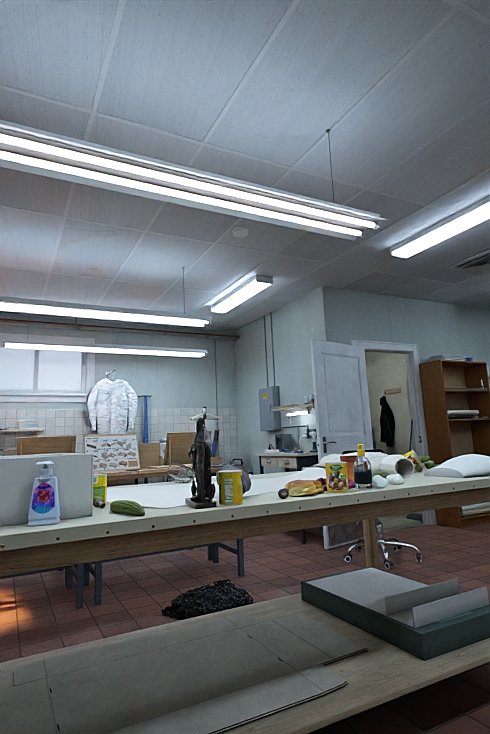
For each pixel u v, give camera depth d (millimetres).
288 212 2427
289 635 2028
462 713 1778
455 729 1685
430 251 4409
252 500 1514
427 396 5597
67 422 5914
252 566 3934
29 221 3499
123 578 3752
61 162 1925
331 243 4125
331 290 5315
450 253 4481
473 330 6374
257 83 2245
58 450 3813
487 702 1843
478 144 2801
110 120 2455
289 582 3455
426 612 1886
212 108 2398
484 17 1946
